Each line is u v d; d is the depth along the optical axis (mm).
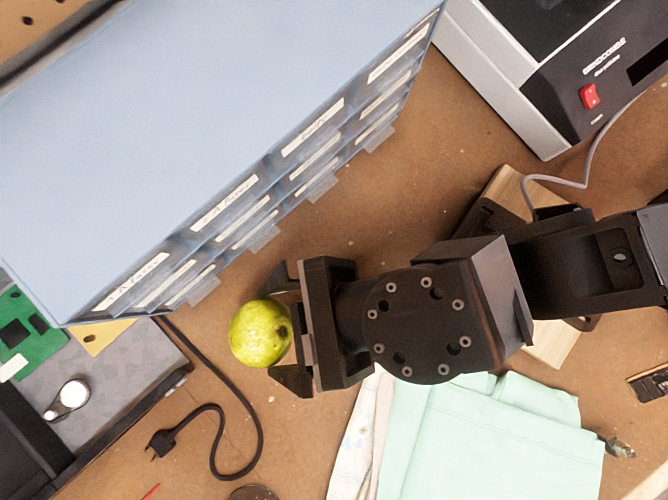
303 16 309
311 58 306
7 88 332
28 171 296
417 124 525
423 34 345
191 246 364
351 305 300
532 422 460
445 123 525
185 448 484
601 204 515
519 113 485
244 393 490
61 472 434
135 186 295
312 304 308
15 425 445
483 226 482
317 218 512
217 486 479
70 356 485
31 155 298
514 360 495
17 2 269
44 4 278
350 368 341
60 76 304
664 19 432
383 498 449
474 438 460
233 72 305
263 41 307
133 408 440
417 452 457
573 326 475
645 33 430
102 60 305
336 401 489
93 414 479
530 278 252
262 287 387
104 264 290
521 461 456
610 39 423
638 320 500
